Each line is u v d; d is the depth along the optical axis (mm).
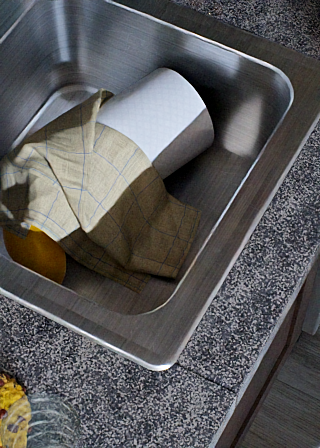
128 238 1247
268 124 1283
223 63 1251
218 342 1014
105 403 977
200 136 1273
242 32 1241
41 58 1343
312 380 1982
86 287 1242
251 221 1089
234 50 1228
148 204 1262
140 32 1285
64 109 1397
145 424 965
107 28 1311
